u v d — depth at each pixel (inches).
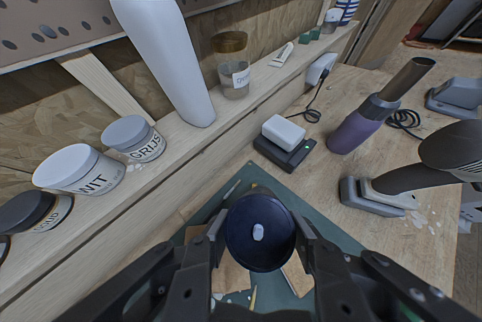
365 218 11.56
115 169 8.00
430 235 10.56
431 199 11.98
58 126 7.68
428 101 18.29
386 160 14.43
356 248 10.32
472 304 30.43
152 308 2.09
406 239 10.54
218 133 10.65
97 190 7.44
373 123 10.95
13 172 7.42
